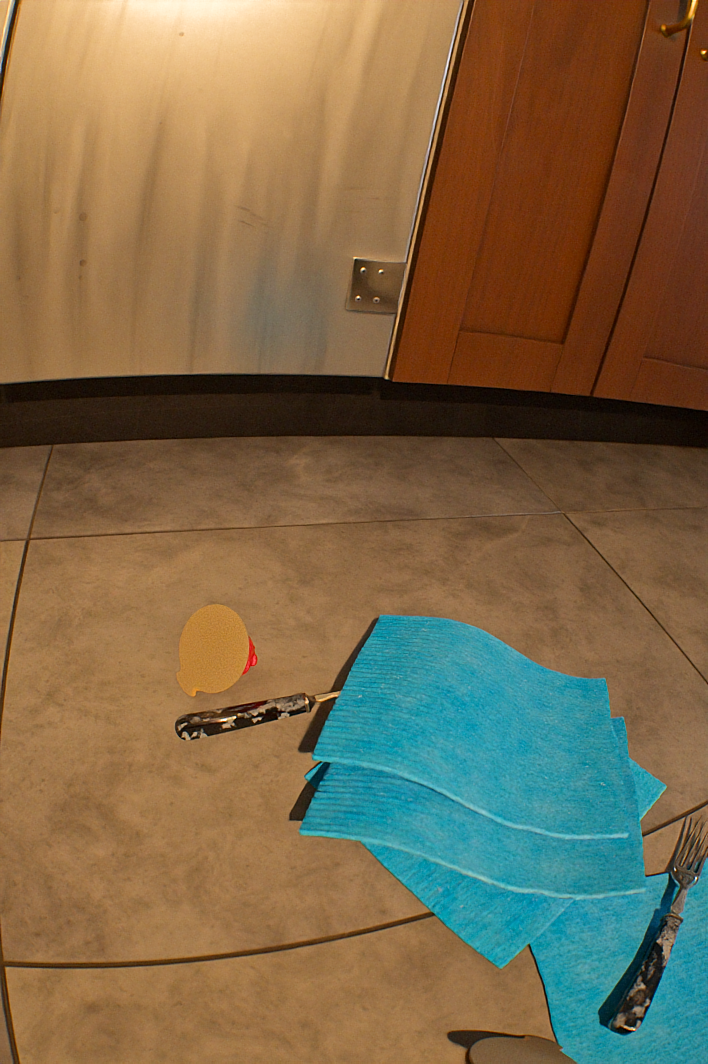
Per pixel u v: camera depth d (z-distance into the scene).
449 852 0.288
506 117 0.526
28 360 0.523
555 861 0.299
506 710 0.405
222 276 0.551
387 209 0.561
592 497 0.779
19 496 0.555
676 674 0.519
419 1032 0.240
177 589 0.498
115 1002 0.218
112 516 0.560
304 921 0.290
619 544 0.692
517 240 0.634
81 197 0.447
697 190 0.649
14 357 0.515
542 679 0.461
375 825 0.295
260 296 0.578
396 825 0.296
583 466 0.854
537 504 0.732
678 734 0.456
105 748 0.356
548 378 0.760
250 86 0.436
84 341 0.537
